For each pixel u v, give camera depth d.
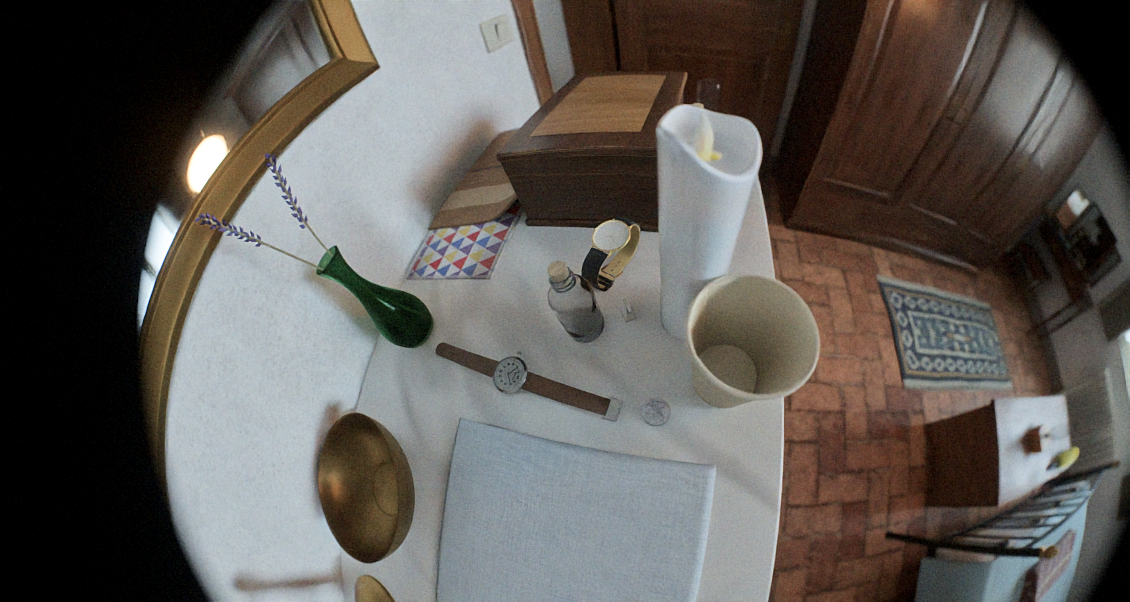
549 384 0.275
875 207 1.252
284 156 0.107
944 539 0.604
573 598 0.194
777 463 0.241
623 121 0.264
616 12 0.833
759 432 0.254
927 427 1.039
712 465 0.243
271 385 0.144
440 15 0.203
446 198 0.411
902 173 1.002
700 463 0.246
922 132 0.757
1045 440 0.464
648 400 0.262
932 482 0.950
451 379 0.284
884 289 1.371
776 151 1.638
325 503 0.172
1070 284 0.638
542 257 0.342
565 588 0.198
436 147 0.349
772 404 0.263
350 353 0.267
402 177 0.302
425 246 0.366
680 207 0.141
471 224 0.371
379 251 0.297
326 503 0.173
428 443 0.256
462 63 0.315
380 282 0.309
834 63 0.745
